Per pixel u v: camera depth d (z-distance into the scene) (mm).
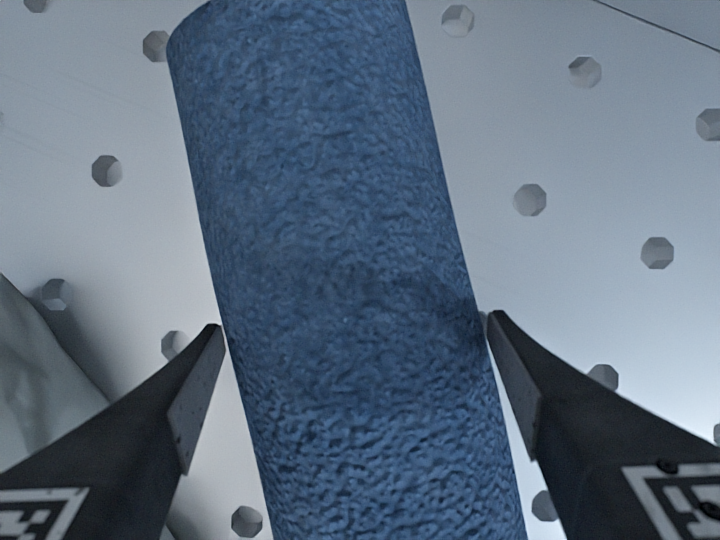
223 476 202
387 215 135
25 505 88
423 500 133
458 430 137
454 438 136
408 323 134
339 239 132
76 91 203
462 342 142
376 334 132
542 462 114
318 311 132
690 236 196
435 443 134
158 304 203
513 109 198
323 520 137
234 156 138
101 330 204
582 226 197
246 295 141
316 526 138
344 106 134
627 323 197
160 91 202
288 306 134
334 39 135
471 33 198
